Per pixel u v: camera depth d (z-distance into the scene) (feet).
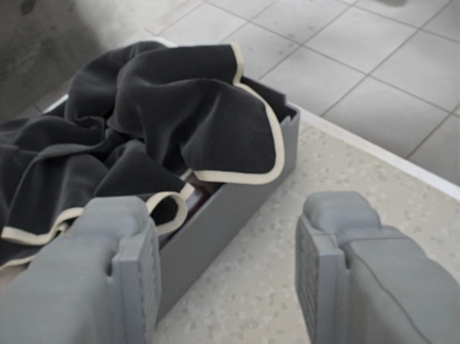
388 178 1.080
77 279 0.373
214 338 0.930
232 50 1.009
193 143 0.911
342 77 4.695
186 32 5.906
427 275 0.367
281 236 1.046
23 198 0.822
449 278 0.363
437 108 4.148
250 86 1.080
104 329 0.382
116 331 0.412
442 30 4.808
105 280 0.396
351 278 0.397
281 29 5.473
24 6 4.947
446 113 4.088
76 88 1.097
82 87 1.106
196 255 0.944
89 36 5.696
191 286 1.016
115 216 0.461
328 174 1.127
